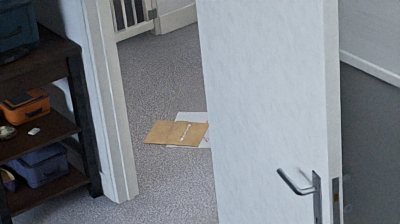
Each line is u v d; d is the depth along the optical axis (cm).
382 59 254.6
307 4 223.7
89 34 386.2
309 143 245.3
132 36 573.8
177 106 499.8
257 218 301.8
